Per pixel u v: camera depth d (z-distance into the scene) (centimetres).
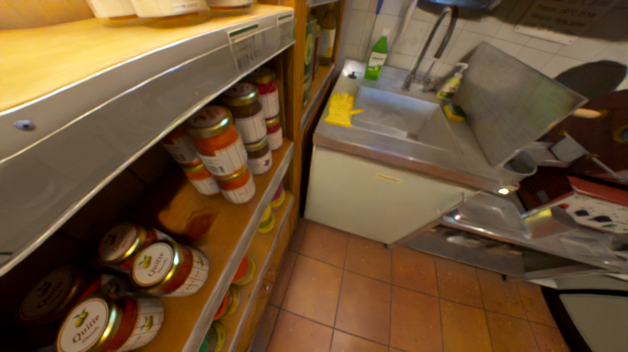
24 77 6.9
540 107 38.2
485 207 72.0
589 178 59.3
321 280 103.0
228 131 23.6
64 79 6.8
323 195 85.9
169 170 42.2
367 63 88.6
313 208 100.9
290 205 78.0
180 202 36.7
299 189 96.8
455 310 93.6
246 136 31.2
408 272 107.7
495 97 54.0
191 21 16.1
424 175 55.6
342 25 80.6
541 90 38.6
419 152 52.3
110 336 15.0
